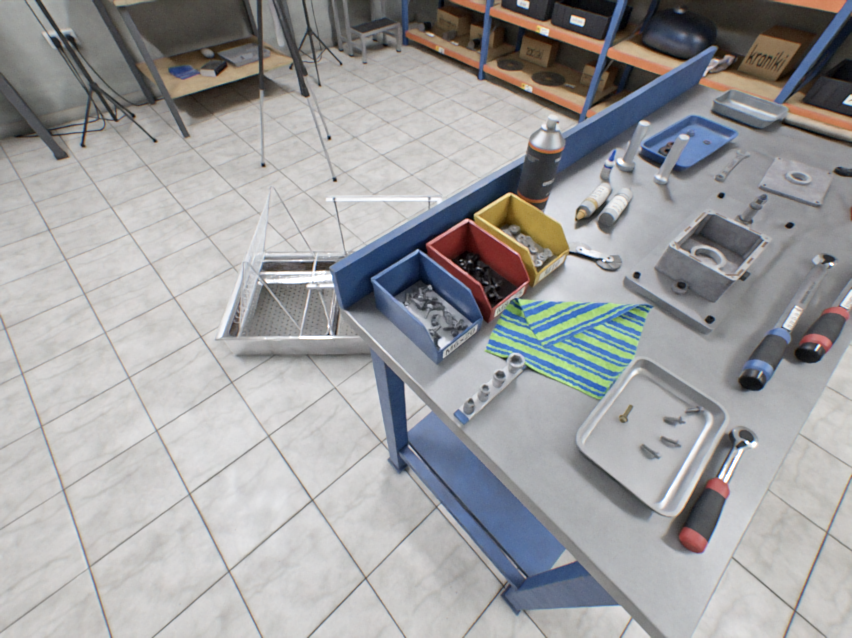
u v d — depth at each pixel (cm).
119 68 283.9
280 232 217.0
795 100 207.8
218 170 251.5
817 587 123.5
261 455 144.6
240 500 135.5
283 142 272.2
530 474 54.9
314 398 158.4
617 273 78.1
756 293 75.3
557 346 67.4
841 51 217.9
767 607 120.2
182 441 147.4
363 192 239.1
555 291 75.0
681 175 98.5
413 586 121.4
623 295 74.7
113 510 133.5
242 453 145.0
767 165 101.2
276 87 322.0
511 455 56.5
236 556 125.7
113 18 268.1
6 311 182.8
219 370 165.4
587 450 56.8
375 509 134.2
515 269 72.8
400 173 251.4
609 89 300.1
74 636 114.7
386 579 122.4
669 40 234.3
